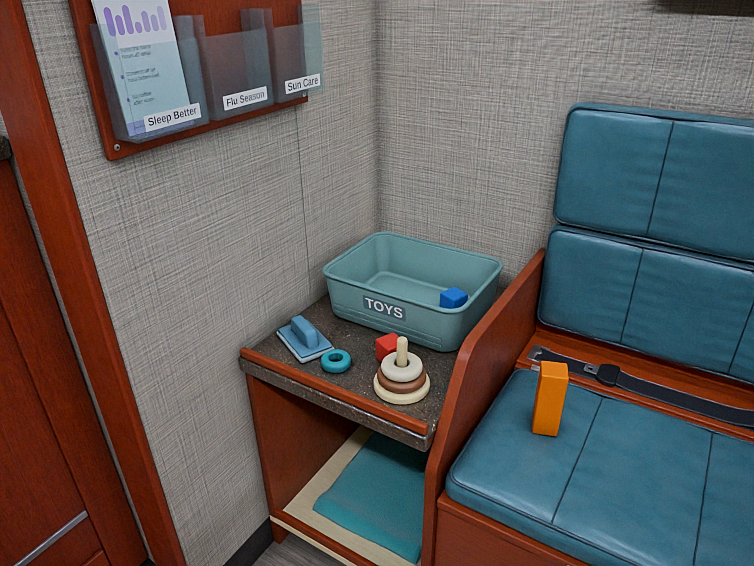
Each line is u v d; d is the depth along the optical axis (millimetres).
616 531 726
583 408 943
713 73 820
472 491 803
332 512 1177
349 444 1383
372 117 1159
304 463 1244
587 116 901
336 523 1171
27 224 747
